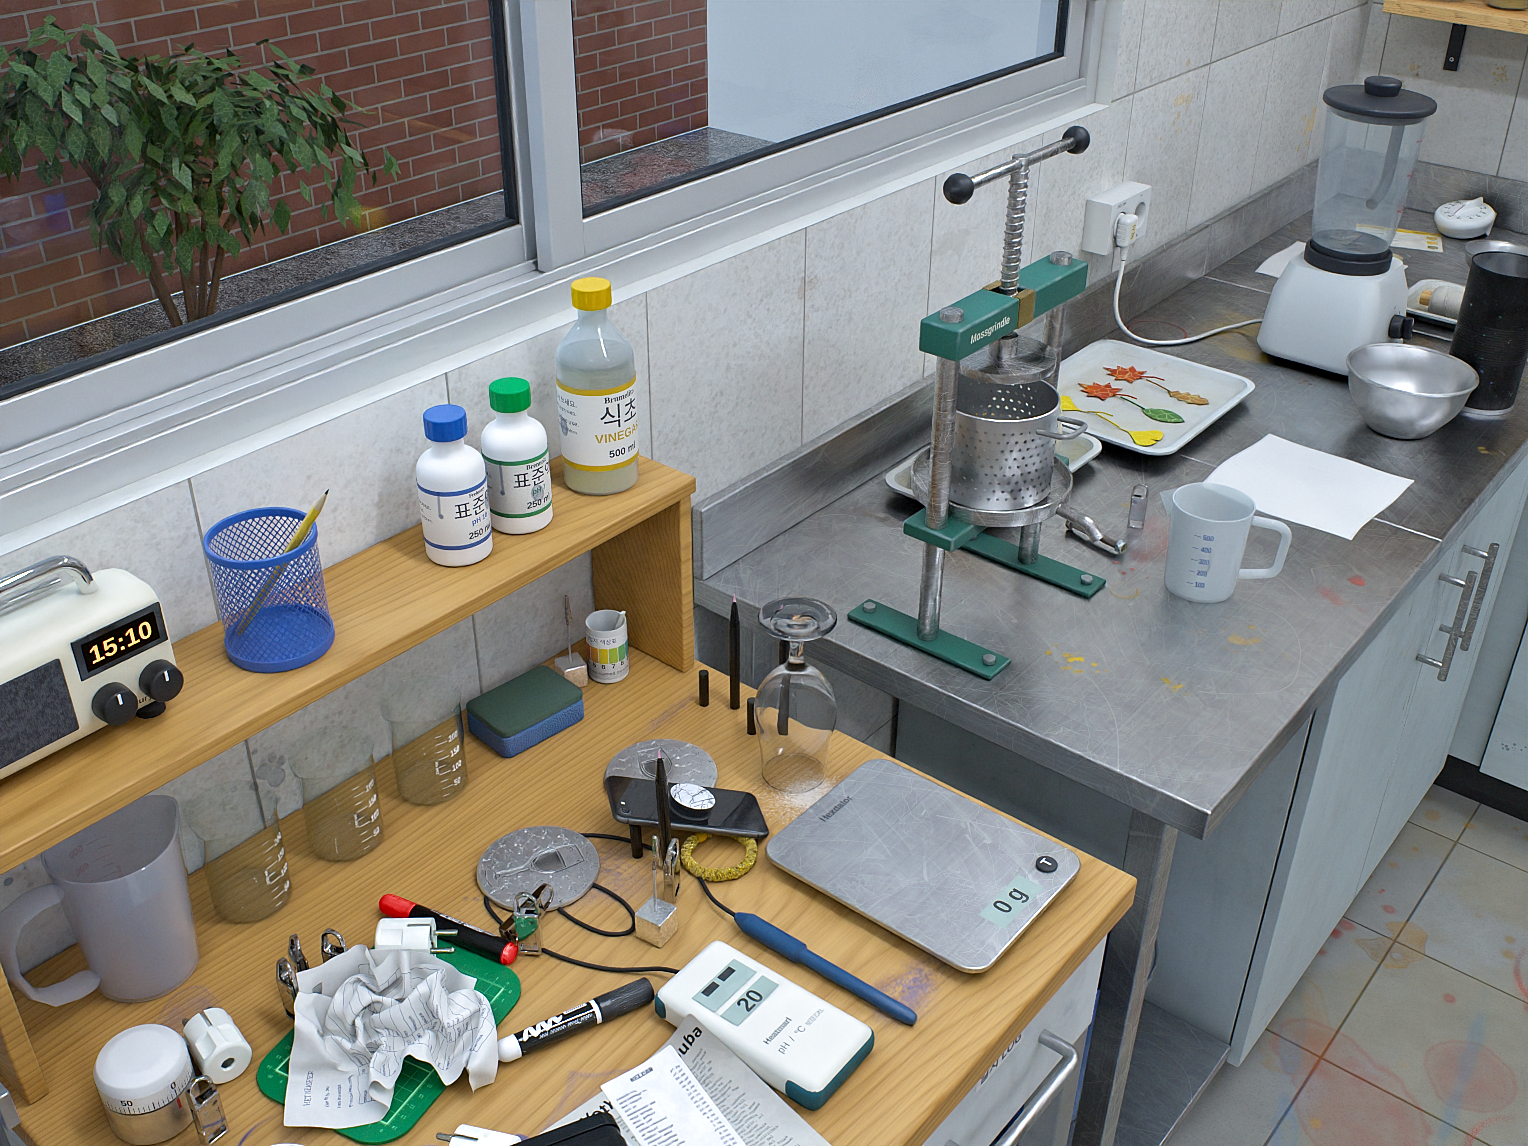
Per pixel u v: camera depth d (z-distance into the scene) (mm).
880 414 1830
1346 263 2084
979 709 1464
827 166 1669
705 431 1599
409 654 1366
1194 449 1941
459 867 1252
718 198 1542
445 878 1241
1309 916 2033
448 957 1160
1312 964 2309
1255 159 2544
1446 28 2655
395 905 1191
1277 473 1885
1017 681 1501
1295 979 2120
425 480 1210
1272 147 2584
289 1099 1031
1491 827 2582
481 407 1331
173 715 1073
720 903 1203
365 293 1280
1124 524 1772
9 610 1004
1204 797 1349
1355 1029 2198
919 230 1793
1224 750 1407
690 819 1256
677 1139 1020
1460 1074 2125
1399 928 2375
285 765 1294
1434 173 2754
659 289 1464
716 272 1523
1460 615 1932
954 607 1616
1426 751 2347
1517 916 2396
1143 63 2099
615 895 1220
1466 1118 2059
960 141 1842
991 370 1442
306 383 1205
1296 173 2689
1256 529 1764
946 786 1346
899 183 1749
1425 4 2484
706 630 1729
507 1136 987
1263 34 2392
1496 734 2500
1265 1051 2164
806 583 1656
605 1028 1106
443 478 1204
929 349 1382
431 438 1201
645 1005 1125
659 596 1467
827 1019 1079
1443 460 1920
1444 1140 2028
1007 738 1454
